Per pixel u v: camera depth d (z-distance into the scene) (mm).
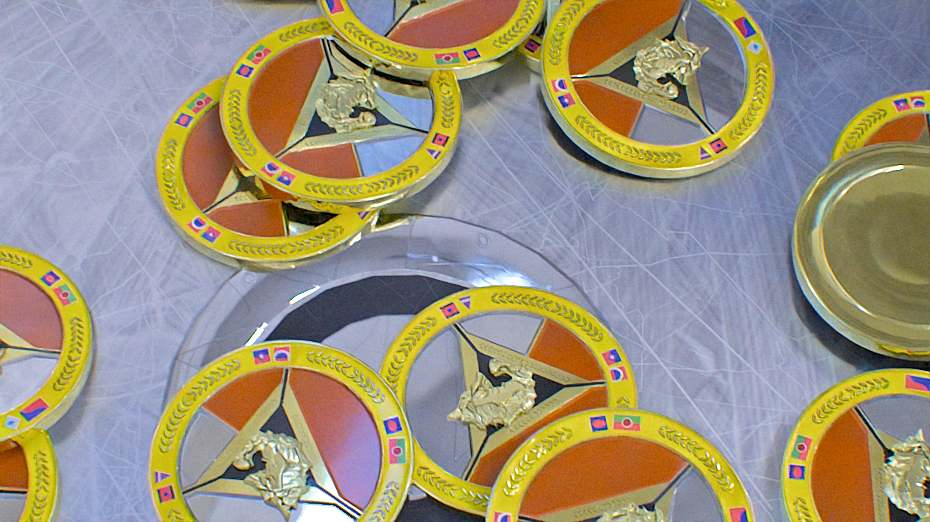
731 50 407
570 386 366
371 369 362
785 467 356
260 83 399
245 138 389
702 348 374
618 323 377
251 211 388
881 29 418
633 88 400
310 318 378
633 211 392
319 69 401
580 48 404
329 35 407
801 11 421
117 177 396
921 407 363
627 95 399
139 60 413
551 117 405
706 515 349
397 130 393
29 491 353
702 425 365
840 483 354
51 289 376
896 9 421
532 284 381
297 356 365
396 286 382
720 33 409
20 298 375
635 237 388
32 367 365
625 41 406
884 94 408
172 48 415
